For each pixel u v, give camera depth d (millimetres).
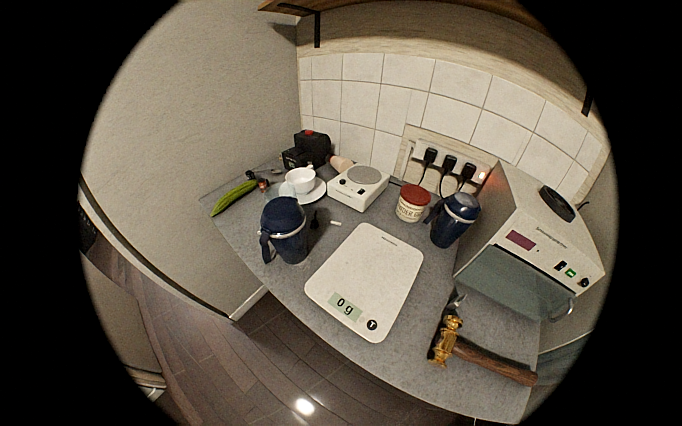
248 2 244
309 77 549
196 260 550
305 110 662
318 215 443
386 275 309
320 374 730
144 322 649
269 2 239
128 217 270
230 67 361
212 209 408
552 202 182
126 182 241
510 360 176
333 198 497
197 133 390
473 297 286
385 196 517
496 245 363
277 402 577
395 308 263
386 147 557
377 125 527
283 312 981
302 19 396
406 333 246
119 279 781
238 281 811
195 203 478
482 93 295
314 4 292
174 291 478
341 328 252
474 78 284
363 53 397
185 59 236
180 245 469
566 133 190
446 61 301
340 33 386
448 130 406
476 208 285
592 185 175
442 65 310
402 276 308
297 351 815
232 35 295
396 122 484
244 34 320
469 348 193
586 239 132
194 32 201
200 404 421
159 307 790
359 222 432
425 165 468
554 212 180
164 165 337
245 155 578
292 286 301
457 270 312
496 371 158
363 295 280
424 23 261
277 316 957
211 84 346
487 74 258
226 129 467
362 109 522
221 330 823
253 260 333
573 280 134
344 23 356
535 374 118
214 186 521
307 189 463
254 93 480
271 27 366
